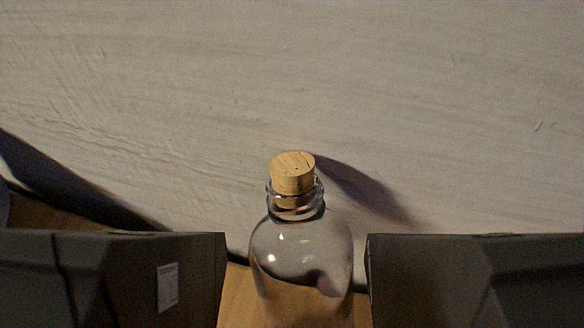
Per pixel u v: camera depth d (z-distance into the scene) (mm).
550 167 130
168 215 259
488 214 163
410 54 113
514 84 109
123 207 274
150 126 181
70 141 218
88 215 316
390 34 110
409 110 130
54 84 175
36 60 164
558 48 95
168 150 193
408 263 85
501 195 151
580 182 131
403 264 89
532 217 156
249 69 136
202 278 103
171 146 189
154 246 67
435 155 144
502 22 95
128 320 54
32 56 162
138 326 58
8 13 143
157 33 133
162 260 72
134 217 283
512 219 161
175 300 77
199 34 129
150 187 233
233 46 129
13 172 298
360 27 111
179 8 122
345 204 187
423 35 106
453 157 142
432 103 125
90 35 142
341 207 190
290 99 142
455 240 59
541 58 99
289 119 151
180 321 81
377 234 120
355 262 237
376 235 121
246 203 214
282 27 118
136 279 59
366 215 190
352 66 123
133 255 58
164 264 73
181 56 139
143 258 62
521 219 159
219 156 184
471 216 168
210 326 111
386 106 132
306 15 112
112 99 172
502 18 94
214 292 118
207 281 109
